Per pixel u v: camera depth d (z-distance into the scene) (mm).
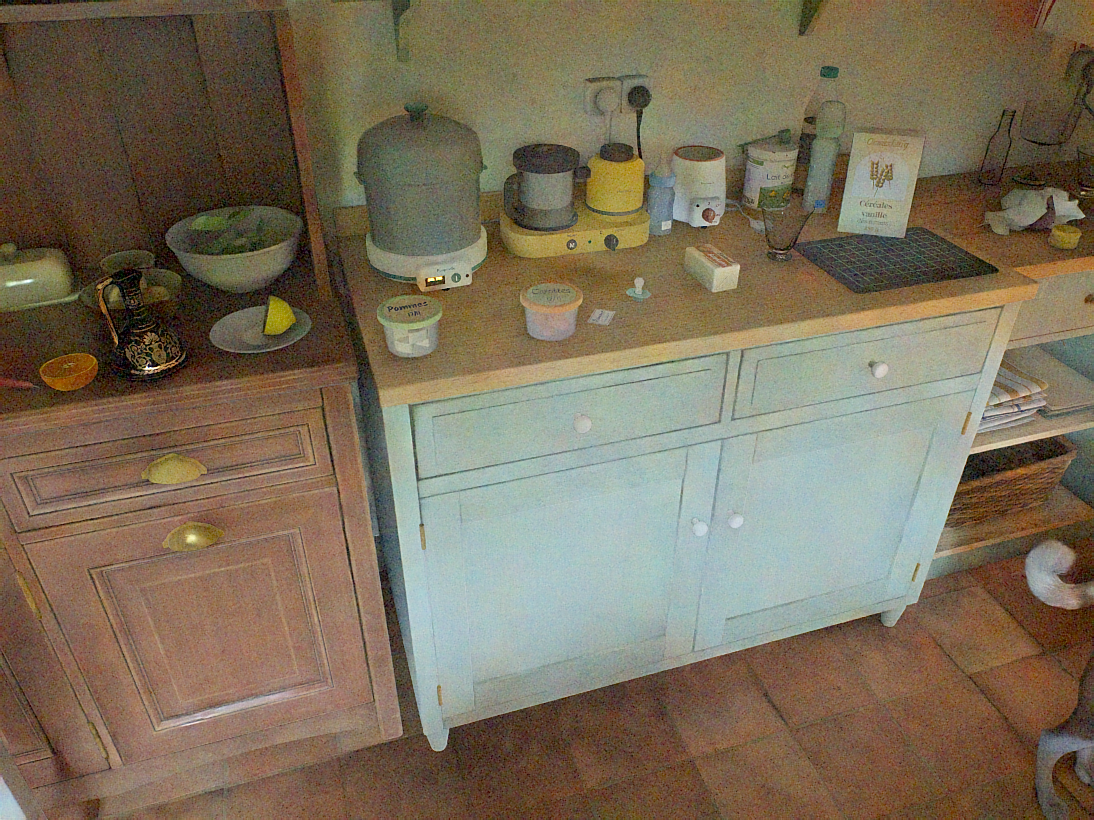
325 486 1353
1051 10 1538
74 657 1386
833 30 1749
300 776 1672
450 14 1507
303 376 1222
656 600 1656
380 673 1623
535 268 1514
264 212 1505
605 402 1335
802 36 1735
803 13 1700
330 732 1672
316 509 1371
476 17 1523
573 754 1718
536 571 1509
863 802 1630
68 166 1414
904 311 1407
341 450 1325
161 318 1281
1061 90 2010
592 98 1632
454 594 1465
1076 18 1520
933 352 1504
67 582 1300
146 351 1171
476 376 1216
